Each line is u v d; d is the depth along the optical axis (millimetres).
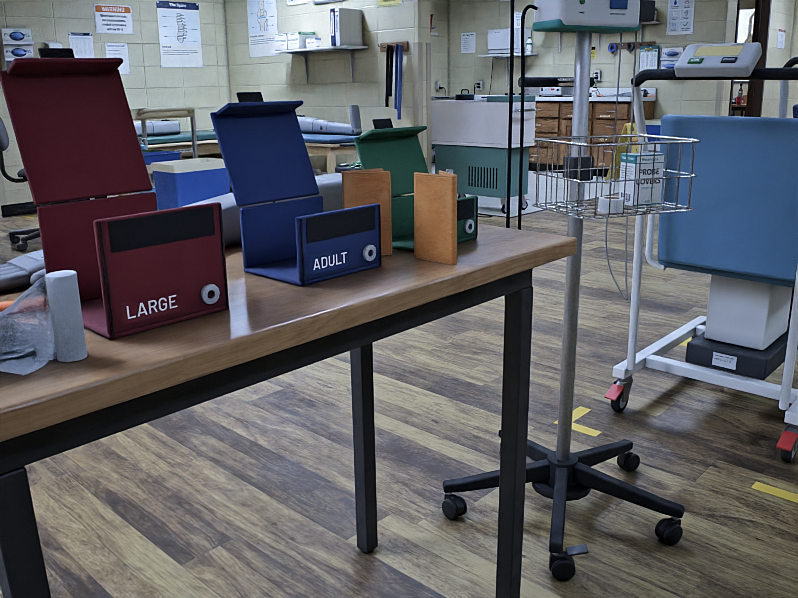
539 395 2390
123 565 1549
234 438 2126
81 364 644
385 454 2022
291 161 1014
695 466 1920
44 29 6077
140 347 686
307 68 6627
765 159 1856
